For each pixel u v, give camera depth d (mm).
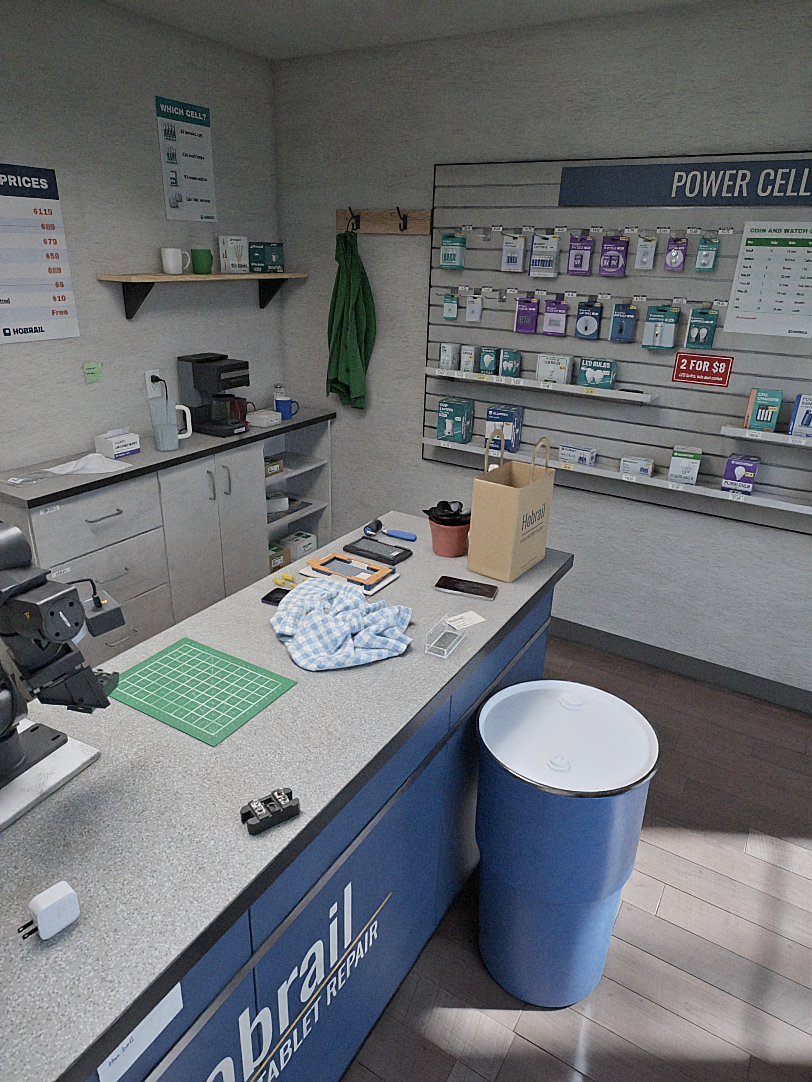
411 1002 1692
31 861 930
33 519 2307
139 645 1429
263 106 3154
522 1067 1566
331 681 1330
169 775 1085
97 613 953
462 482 3314
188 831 984
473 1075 1548
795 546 2636
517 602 1650
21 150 2323
